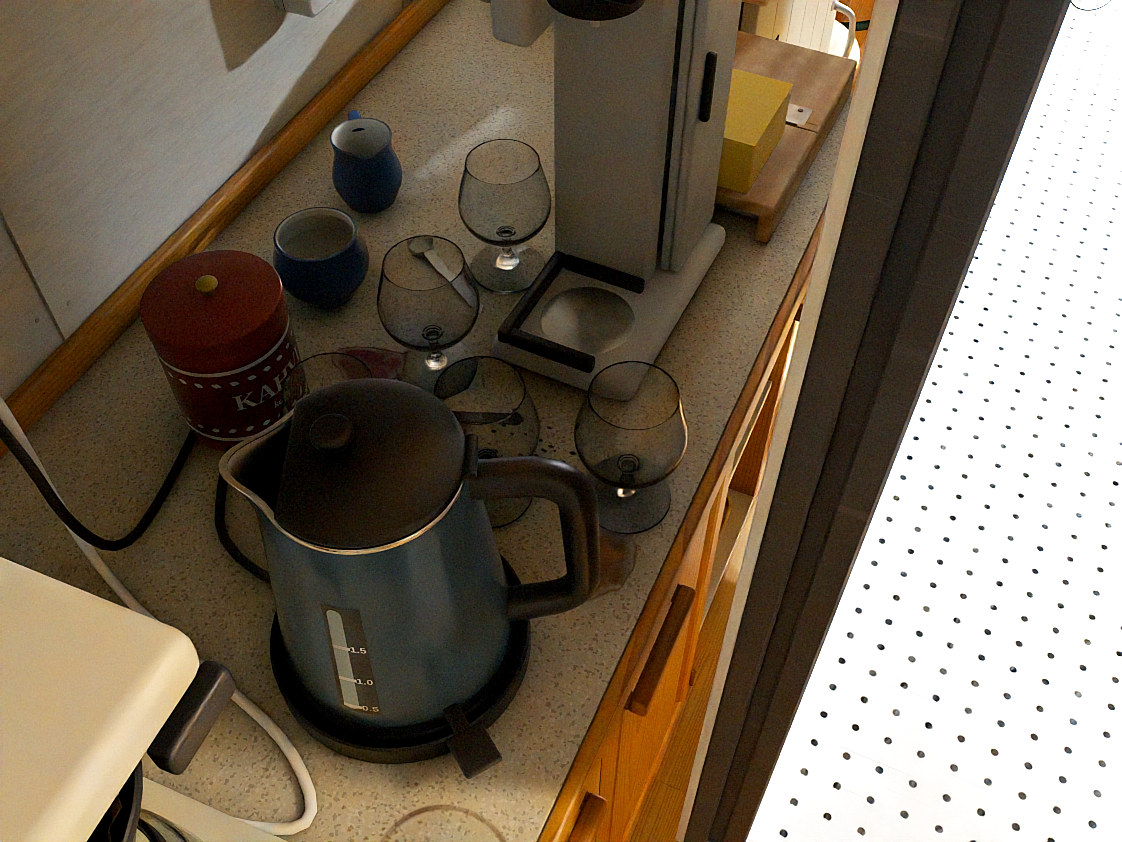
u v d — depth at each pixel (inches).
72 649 16.40
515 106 46.80
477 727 27.04
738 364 37.08
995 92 11.13
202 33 37.91
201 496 33.59
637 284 37.24
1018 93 11.03
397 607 23.99
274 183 43.48
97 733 15.56
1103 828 30.62
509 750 28.33
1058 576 35.96
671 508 33.25
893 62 11.39
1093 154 50.67
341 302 38.68
